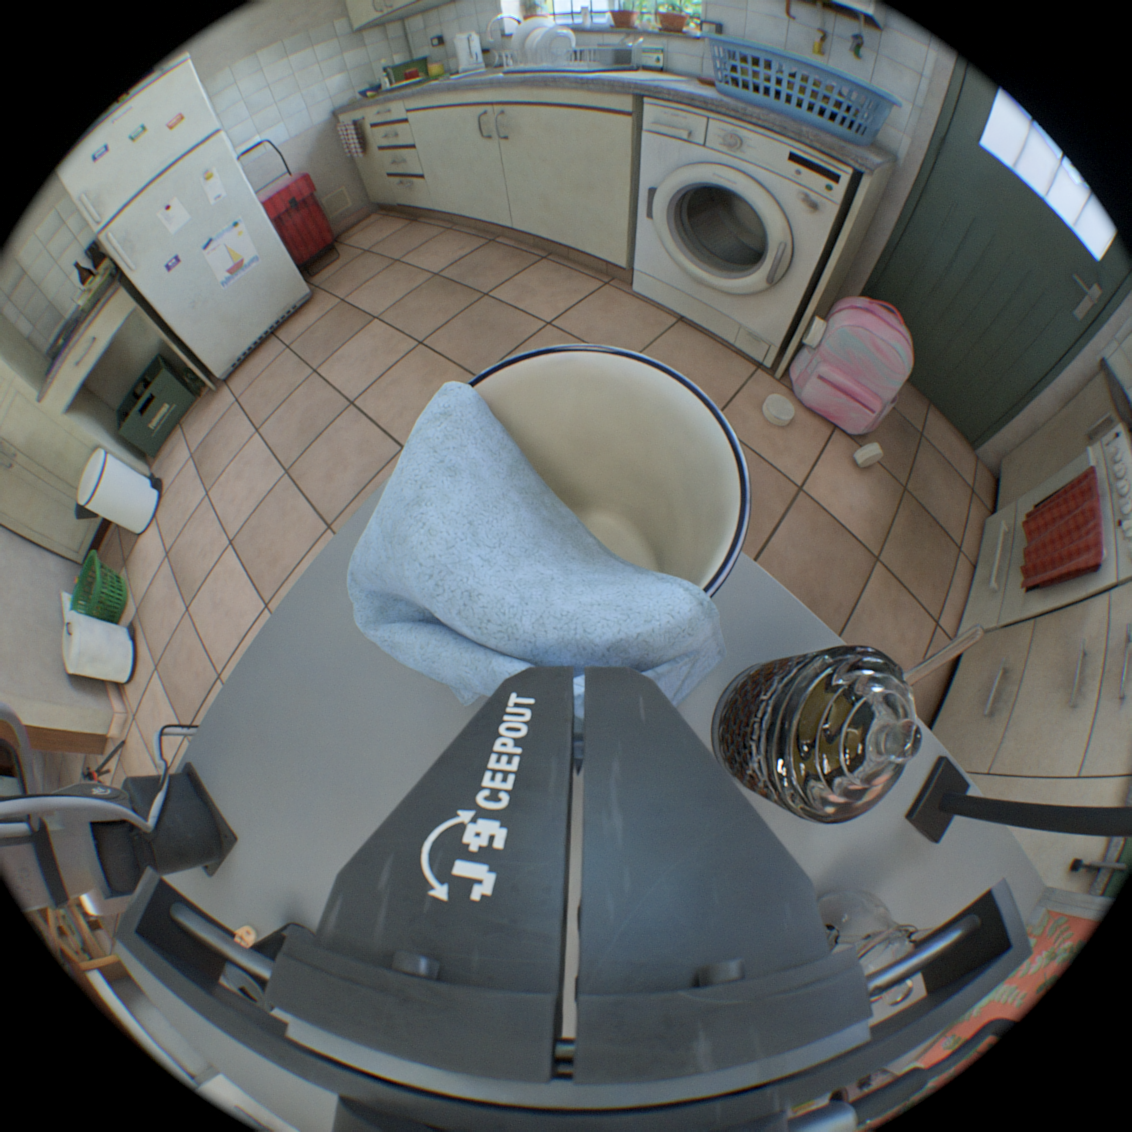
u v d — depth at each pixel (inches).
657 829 2.18
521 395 6.70
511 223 55.18
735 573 10.92
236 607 44.08
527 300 55.40
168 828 6.72
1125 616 8.43
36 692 19.40
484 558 5.17
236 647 42.62
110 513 40.04
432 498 5.14
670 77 23.31
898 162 20.33
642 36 21.67
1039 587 22.55
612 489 9.91
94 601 36.45
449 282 58.31
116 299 25.23
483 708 3.25
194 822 8.02
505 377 6.17
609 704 3.27
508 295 56.05
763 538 43.20
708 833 2.10
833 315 35.47
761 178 26.07
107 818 4.35
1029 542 26.06
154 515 49.79
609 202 41.21
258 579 44.98
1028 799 12.43
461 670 5.05
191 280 35.52
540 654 4.70
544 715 3.17
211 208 28.53
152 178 14.46
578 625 4.74
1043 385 25.05
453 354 52.80
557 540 6.35
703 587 4.92
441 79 28.44
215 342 48.20
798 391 47.29
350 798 9.61
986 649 29.18
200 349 46.27
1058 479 23.32
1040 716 16.03
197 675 41.59
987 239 18.61
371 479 47.83
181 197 22.08
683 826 2.18
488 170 45.45
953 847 7.48
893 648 38.56
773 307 40.43
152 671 41.87
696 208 42.53
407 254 62.79
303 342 57.36
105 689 37.17
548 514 6.62
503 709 3.24
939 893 6.91
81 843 2.89
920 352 43.15
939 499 43.42
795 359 45.25
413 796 2.41
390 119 39.39
